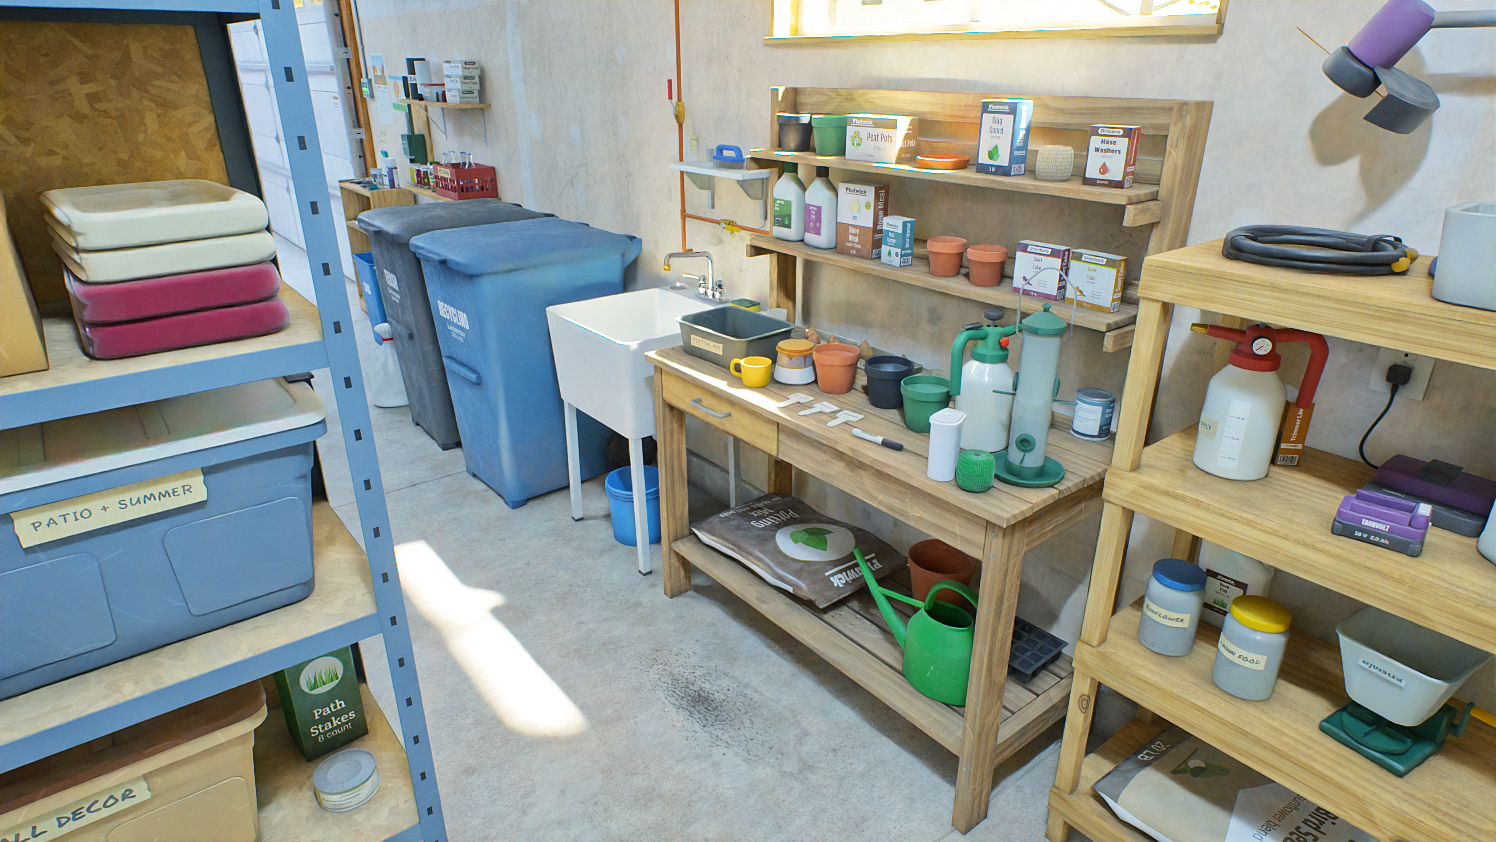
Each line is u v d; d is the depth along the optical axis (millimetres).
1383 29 1389
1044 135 2063
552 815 2083
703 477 3614
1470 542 1391
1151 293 1503
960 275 2199
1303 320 1326
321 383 4867
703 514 3463
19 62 1199
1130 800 1823
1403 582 1306
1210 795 1811
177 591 1182
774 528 2708
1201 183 1811
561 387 3167
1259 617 1589
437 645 2688
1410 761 1464
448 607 2874
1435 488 1452
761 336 2415
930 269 2211
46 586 1076
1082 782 1970
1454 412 1565
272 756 1584
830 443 2030
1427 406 1595
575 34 3618
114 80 1268
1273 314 1357
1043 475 1830
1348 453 1716
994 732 1959
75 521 1062
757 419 2272
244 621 1262
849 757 2256
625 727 2357
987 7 2247
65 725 1069
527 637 2725
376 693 2484
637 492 2932
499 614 2838
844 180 2611
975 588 2594
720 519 2767
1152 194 1758
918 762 2240
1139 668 1721
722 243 3168
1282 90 1654
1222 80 1732
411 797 1496
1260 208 1734
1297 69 1627
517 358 3263
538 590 2966
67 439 1103
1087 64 1940
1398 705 1432
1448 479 1433
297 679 1511
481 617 2823
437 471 3825
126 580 1135
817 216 2478
